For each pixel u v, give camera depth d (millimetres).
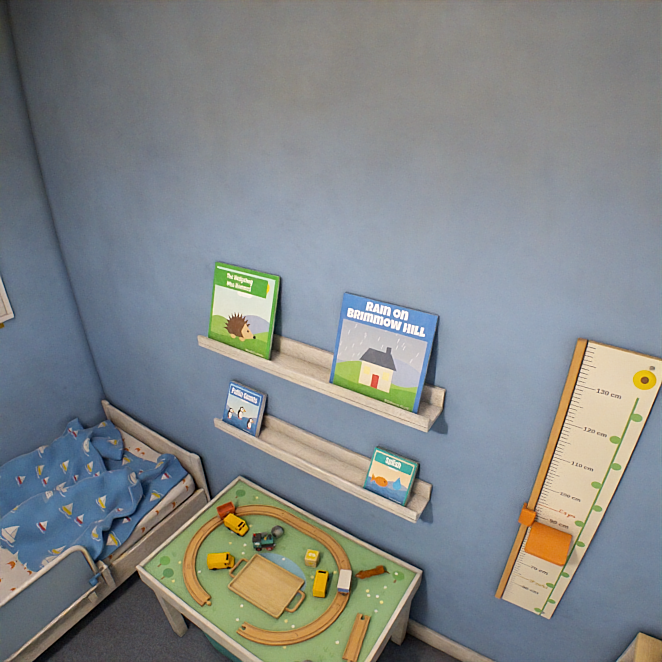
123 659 1522
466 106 785
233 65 1016
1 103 1524
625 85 635
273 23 914
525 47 690
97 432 2177
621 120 660
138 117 1270
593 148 701
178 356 1691
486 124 780
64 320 2001
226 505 1612
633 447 860
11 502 1728
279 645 1201
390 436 1247
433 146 851
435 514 1282
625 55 616
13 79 1532
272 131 1038
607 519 973
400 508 1201
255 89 1013
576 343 856
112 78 1263
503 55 714
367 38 825
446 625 1498
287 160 1050
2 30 1438
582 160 719
